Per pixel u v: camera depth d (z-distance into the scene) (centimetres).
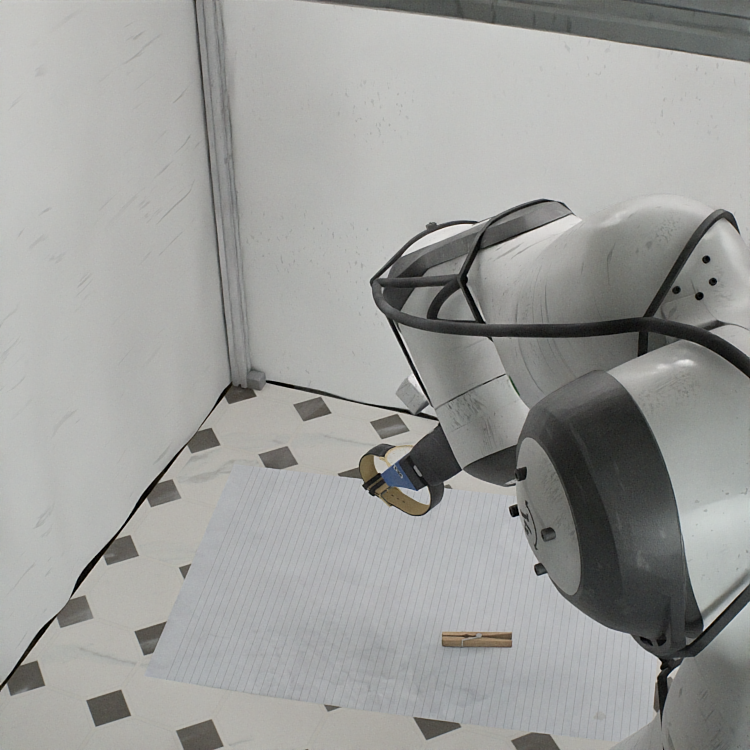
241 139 159.6
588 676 137.0
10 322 128.0
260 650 141.6
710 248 62.6
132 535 156.2
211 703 135.9
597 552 54.1
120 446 153.9
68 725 133.8
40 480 138.3
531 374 71.6
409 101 149.0
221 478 163.8
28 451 135.2
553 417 56.0
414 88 147.9
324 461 165.8
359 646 141.6
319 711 134.8
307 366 175.7
